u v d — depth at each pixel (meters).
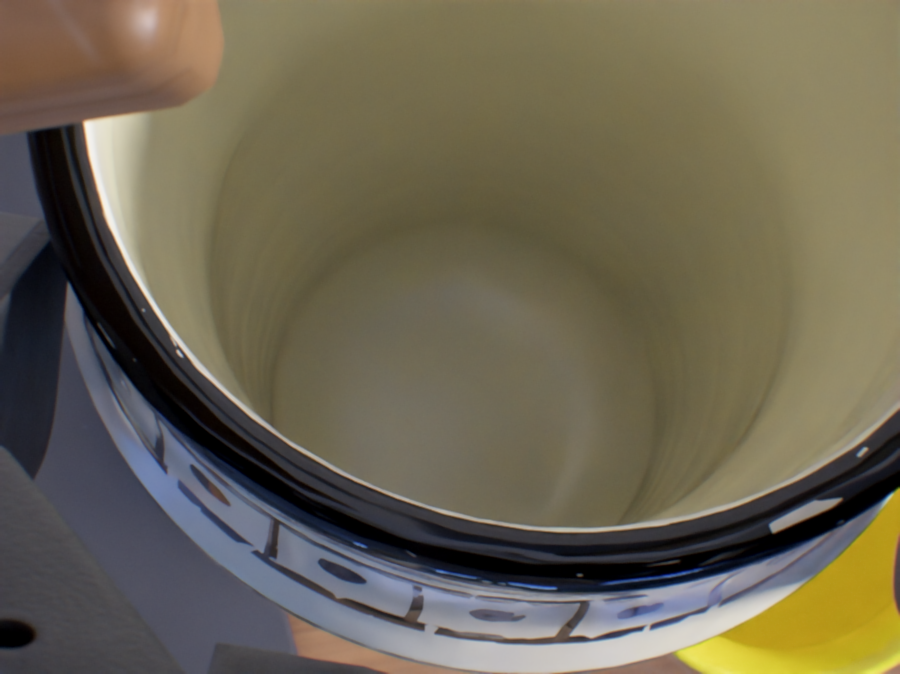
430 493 0.239
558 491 0.241
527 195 0.230
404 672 0.572
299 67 0.186
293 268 0.223
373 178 0.221
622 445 0.241
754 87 0.182
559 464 0.242
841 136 0.173
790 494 0.130
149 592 0.564
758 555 0.129
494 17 0.194
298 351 0.240
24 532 0.086
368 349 0.244
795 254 0.183
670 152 0.205
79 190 0.132
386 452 0.240
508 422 0.243
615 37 0.193
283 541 0.144
